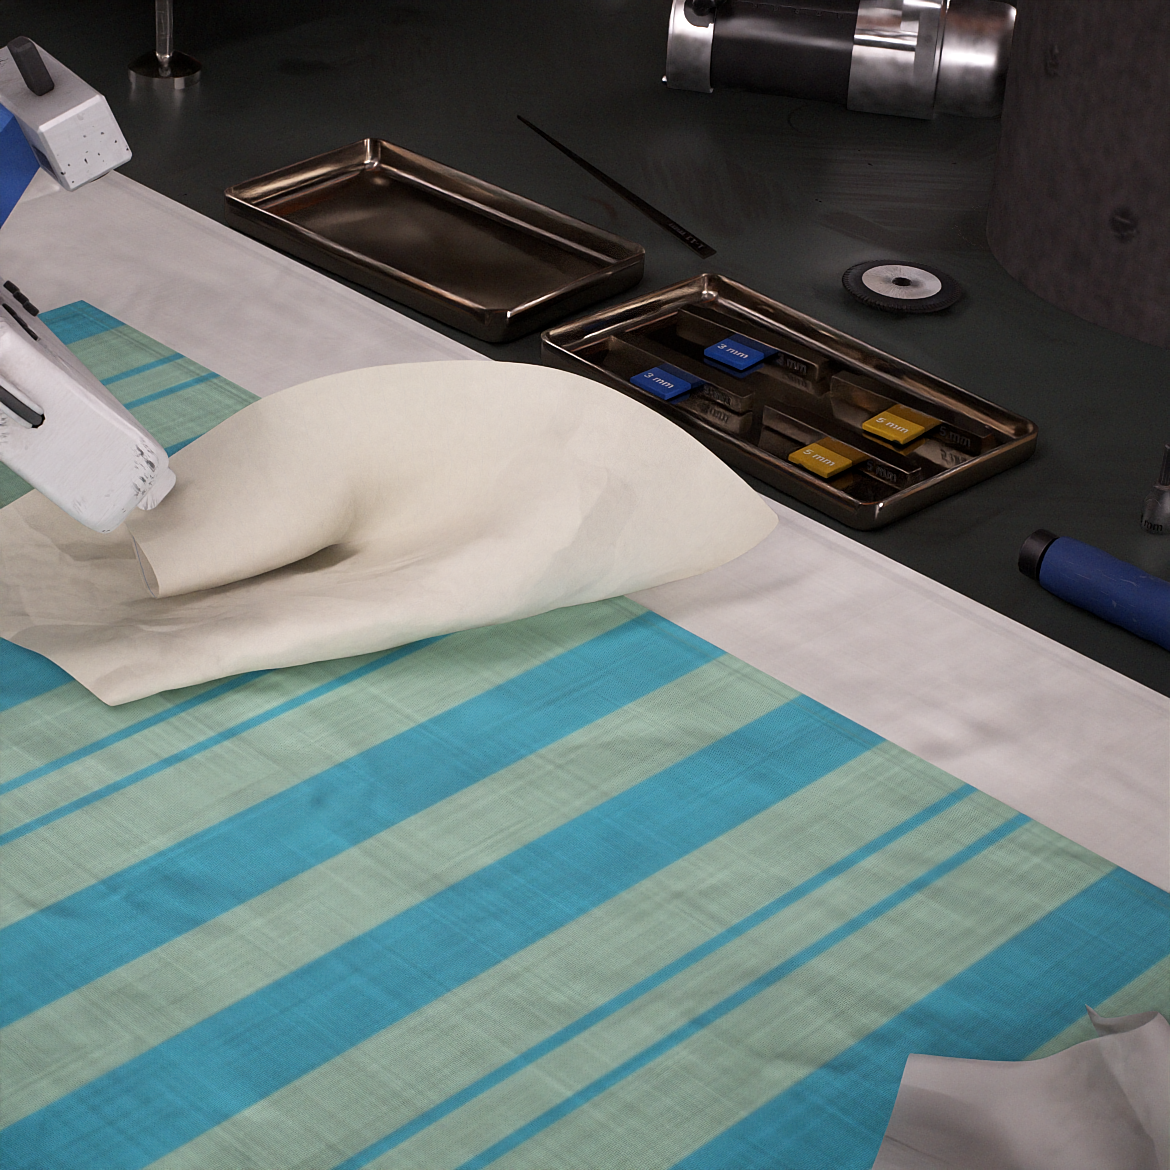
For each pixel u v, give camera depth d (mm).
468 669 1039
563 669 1043
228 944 897
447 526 1073
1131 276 1844
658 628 1071
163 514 1067
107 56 2173
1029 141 1886
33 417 934
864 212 2008
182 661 1005
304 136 2064
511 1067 856
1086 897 945
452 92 2153
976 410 1735
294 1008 873
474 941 906
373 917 913
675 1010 883
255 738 994
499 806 969
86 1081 840
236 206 1905
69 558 1083
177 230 1347
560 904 925
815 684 1047
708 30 2120
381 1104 839
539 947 905
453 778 981
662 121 2129
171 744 988
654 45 2262
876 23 2107
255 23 2250
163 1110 831
